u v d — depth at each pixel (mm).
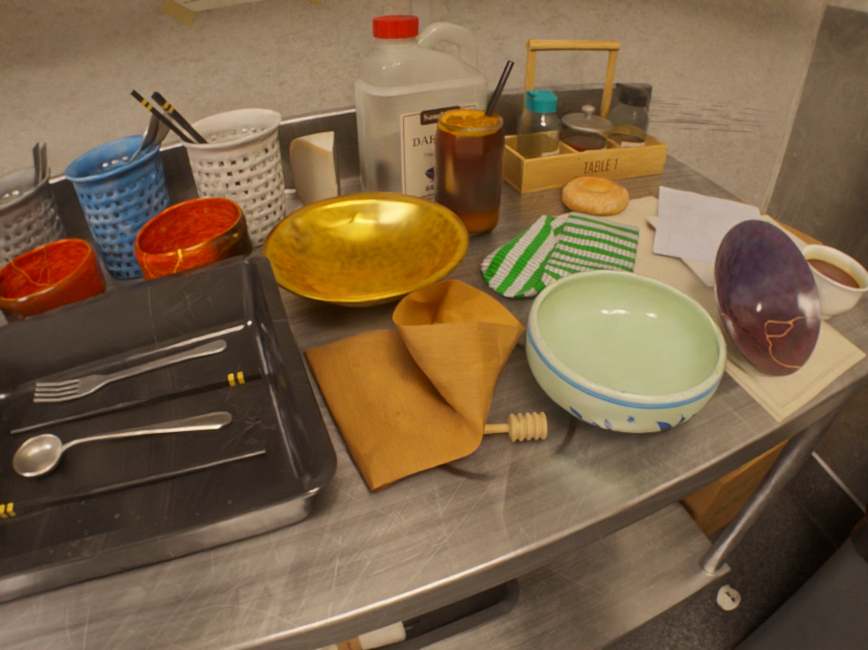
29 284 475
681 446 392
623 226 630
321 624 291
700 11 792
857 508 1102
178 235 540
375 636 794
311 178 617
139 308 435
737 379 445
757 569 1153
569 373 369
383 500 357
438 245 542
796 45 918
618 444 395
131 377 435
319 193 615
